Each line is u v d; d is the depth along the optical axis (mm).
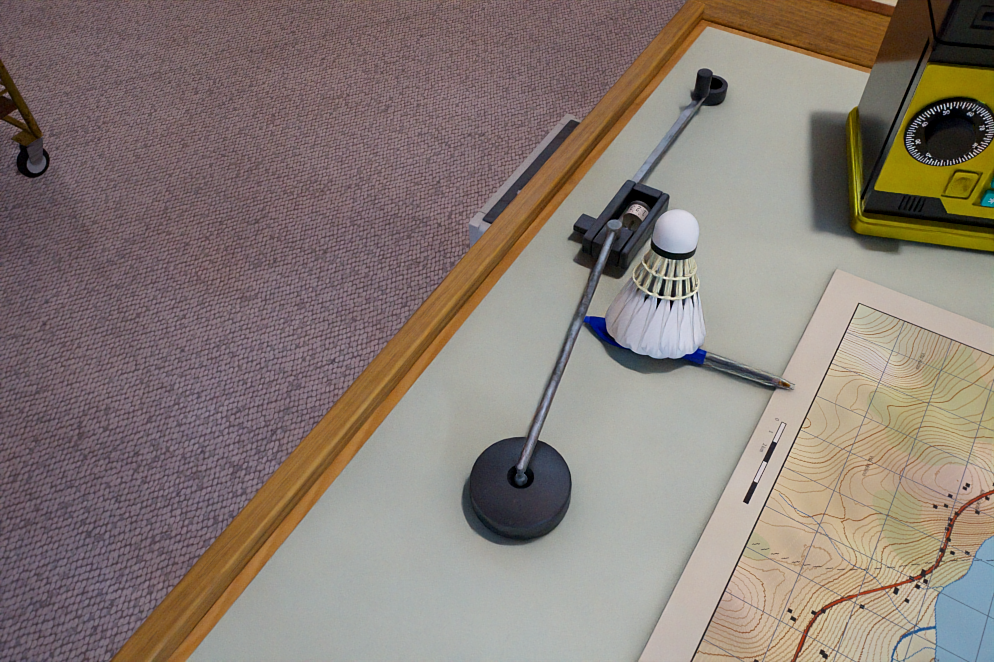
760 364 520
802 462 474
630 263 576
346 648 420
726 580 433
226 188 1981
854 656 407
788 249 580
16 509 1474
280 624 429
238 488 1486
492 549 450
